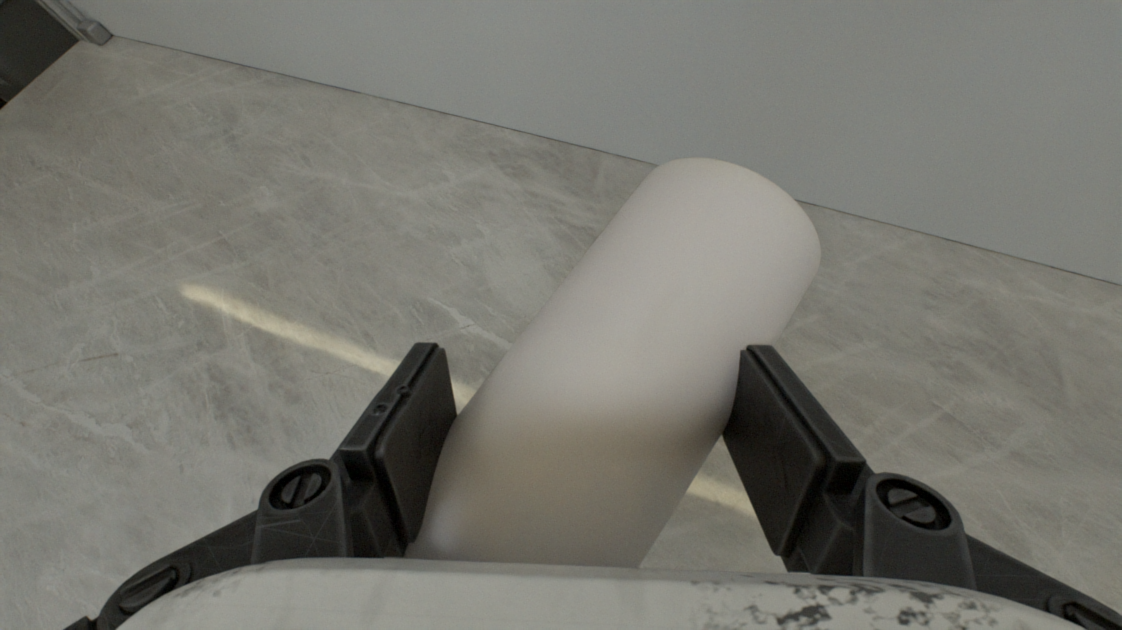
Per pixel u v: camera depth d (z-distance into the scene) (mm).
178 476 269
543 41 285
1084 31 182
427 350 99
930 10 196
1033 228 278
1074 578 226
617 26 258
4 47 996
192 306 318
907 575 50
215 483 266
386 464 73
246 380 293
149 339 309
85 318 318
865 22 210
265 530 58
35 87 433
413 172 361
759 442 88
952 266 304
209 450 274
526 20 276
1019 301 291
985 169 255
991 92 217
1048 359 274
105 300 324
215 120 398
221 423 281
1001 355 277
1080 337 279
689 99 286
